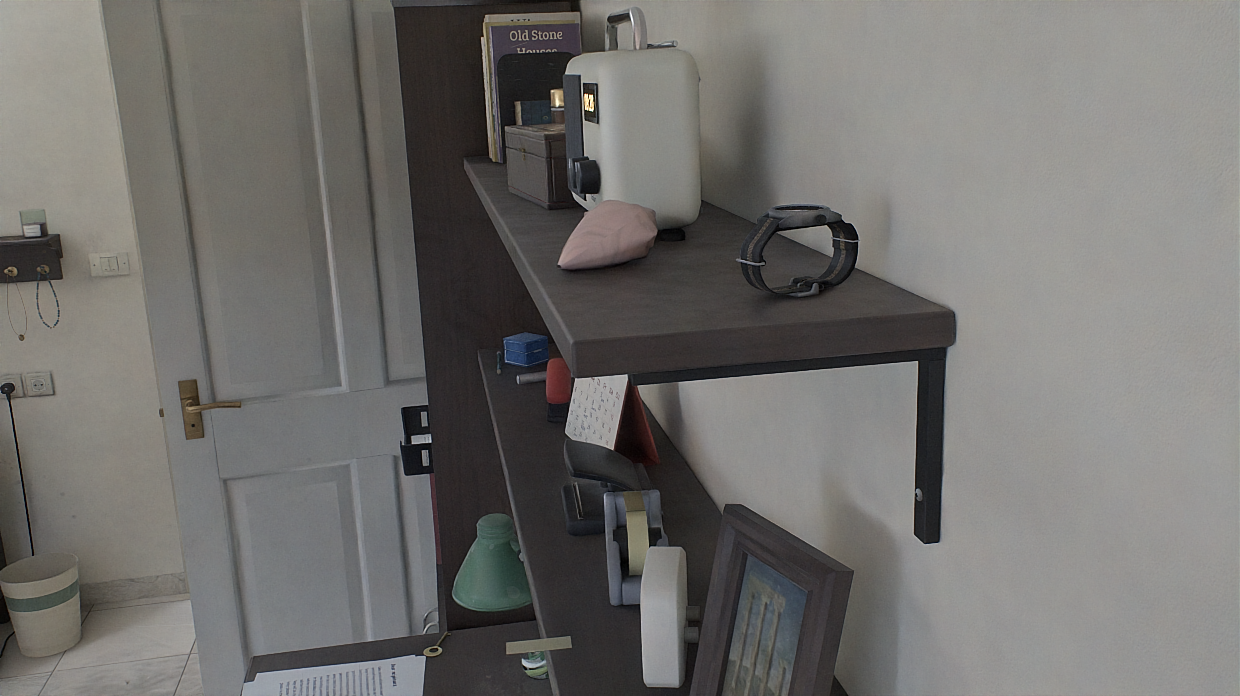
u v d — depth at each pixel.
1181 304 0.452
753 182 1.015
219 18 2.550
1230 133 0.418
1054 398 0.549
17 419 3.766
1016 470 0.591
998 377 0.601
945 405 0.667
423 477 2.949
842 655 0.883
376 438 2.881
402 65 1.901
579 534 1.180
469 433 2.078
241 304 2.704
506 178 1.505
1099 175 0.498
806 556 0.728
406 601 3.011
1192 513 0.456
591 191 0.905
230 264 2.676
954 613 0.679
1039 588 0.578
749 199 1.031
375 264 2.783
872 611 0.811
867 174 0.754
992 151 0.589
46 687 3.428
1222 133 0.422
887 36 0.706
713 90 1.125
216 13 2.546
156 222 2.600
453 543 2.124
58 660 3.583
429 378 2.039
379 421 2.873
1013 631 0.609
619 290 0.734
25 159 3.581
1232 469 0.431
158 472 3.892
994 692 0.637
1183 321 0.451
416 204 1.960
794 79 0.884
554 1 1.919
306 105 2.656
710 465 1.268
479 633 2.105
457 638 2.090
